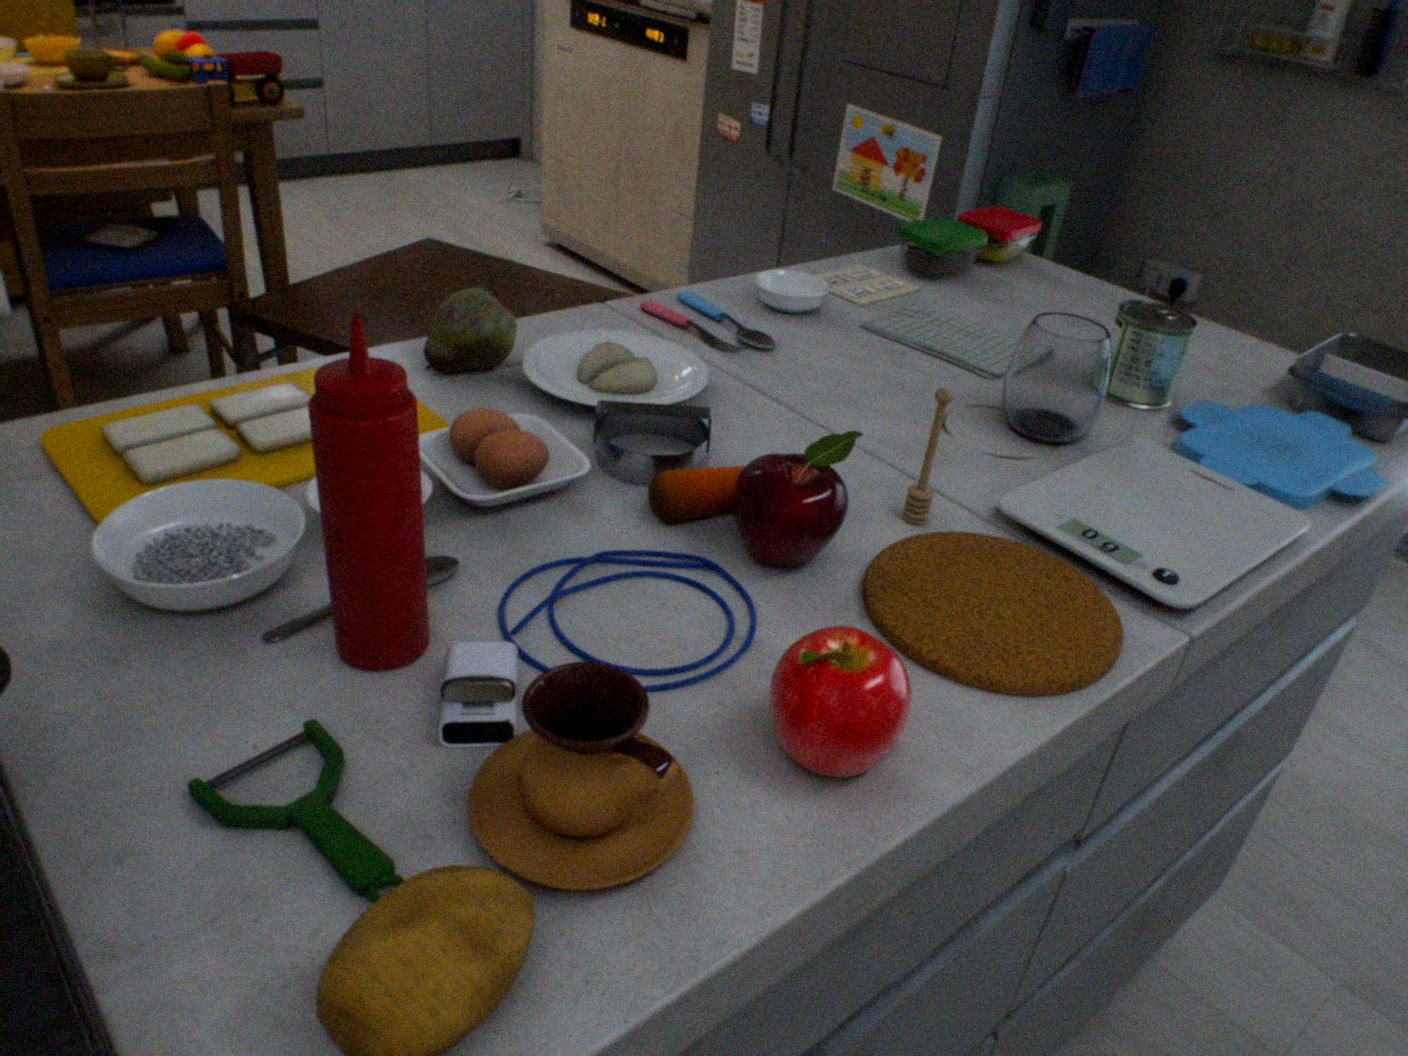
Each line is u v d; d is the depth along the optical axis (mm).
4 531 702
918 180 2489
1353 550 950
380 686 612
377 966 403
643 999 461
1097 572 791
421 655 639
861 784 584
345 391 534
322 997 404
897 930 672
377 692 608
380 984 399
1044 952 966
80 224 2409
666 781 486
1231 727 1061
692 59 3090
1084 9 2402
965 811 592
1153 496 863
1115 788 860
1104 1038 1419
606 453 833
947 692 657
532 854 514
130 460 761
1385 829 1801
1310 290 2599
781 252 2898
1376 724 2041
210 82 2049
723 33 2829
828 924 538
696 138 3173
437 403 919
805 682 553
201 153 2292
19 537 698
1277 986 1512
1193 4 2613
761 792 571
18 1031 411
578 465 808
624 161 3464
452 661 607
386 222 4032
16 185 1950
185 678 602
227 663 616
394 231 3951
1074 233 2818
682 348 1027
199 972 450
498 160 4951
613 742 485
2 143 1897
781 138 2779
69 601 648
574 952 477
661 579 730
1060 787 758
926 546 779
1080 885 936
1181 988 1496
